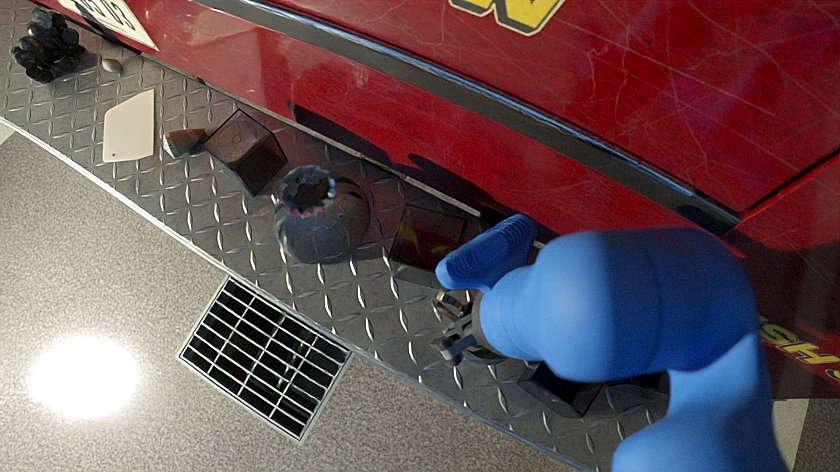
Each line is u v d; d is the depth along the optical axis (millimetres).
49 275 1104
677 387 204
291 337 1412
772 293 419
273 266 602
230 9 464
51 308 1072
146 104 688
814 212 300
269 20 451
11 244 1131
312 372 1420
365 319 582
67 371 1018
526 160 458
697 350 184
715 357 179
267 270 599
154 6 541
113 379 1018
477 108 423
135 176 643
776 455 140
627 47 276
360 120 561
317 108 589
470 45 351
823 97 225
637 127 336
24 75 711
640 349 174
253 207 630
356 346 570
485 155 490
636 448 159
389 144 580
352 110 547
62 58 698
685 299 174
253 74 589
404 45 390
